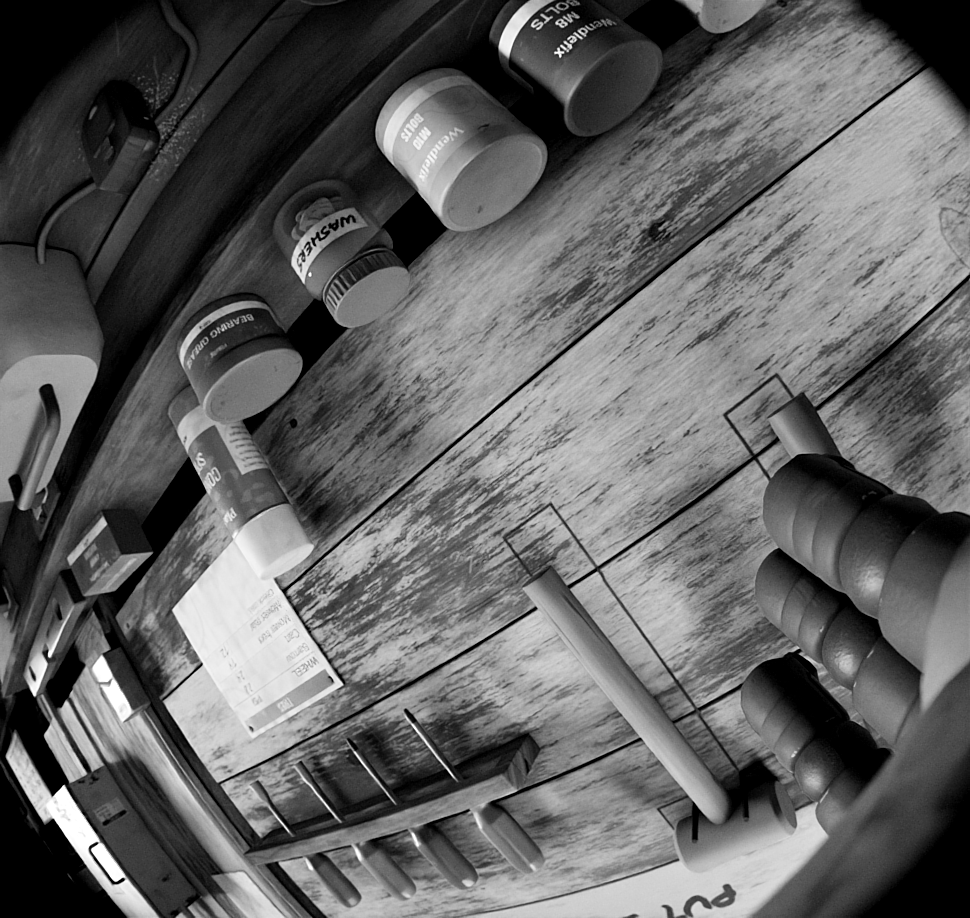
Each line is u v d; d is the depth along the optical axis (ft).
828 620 0.230
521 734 1.547
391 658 1.682
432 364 1.525
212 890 2.485
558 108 1.080
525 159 1.166
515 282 1.416
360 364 1.610
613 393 1.357
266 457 1.783
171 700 2.215
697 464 1.299
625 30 0.939
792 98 1.087
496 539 1.509
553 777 1.538
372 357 1.593
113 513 1.861
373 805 1.685
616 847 1.472
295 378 1.585
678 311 1.276
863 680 0.195
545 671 1.497
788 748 0.245
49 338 1.089
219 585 1.939
